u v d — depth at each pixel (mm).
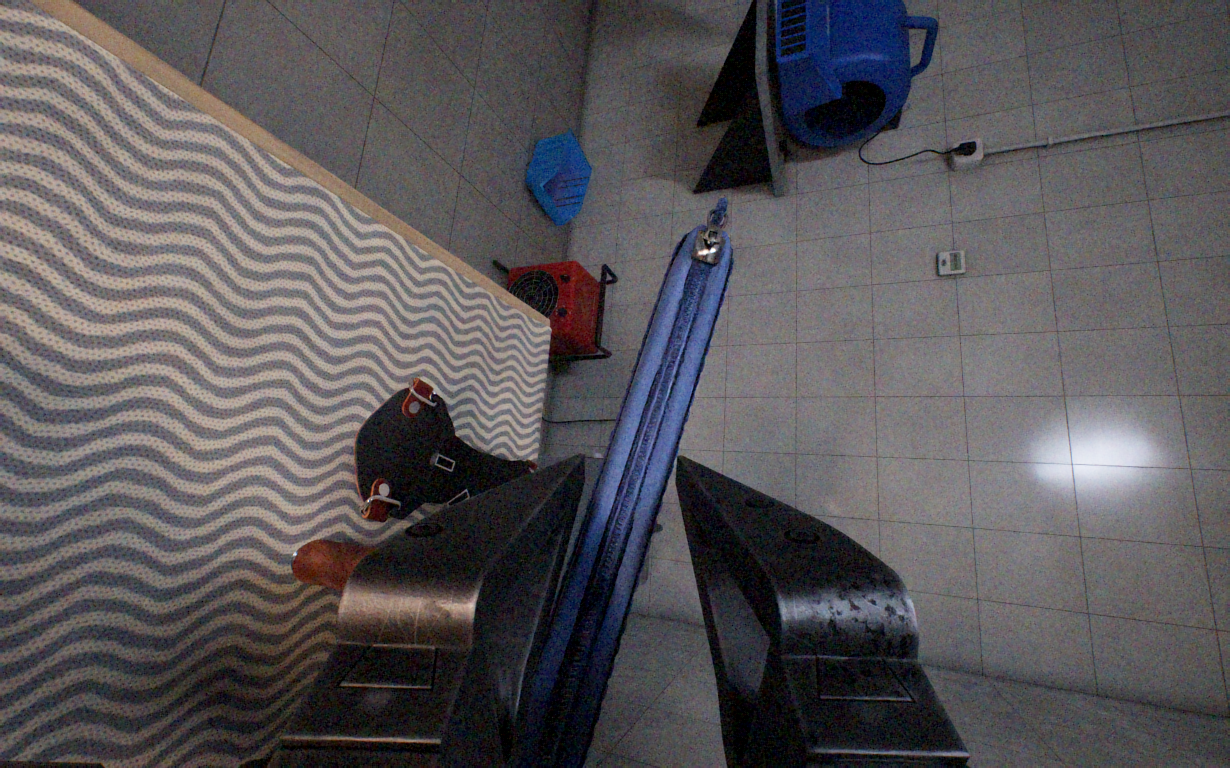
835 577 70
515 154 1844
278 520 277
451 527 84
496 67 1741
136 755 219
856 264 1718
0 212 184
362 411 328
